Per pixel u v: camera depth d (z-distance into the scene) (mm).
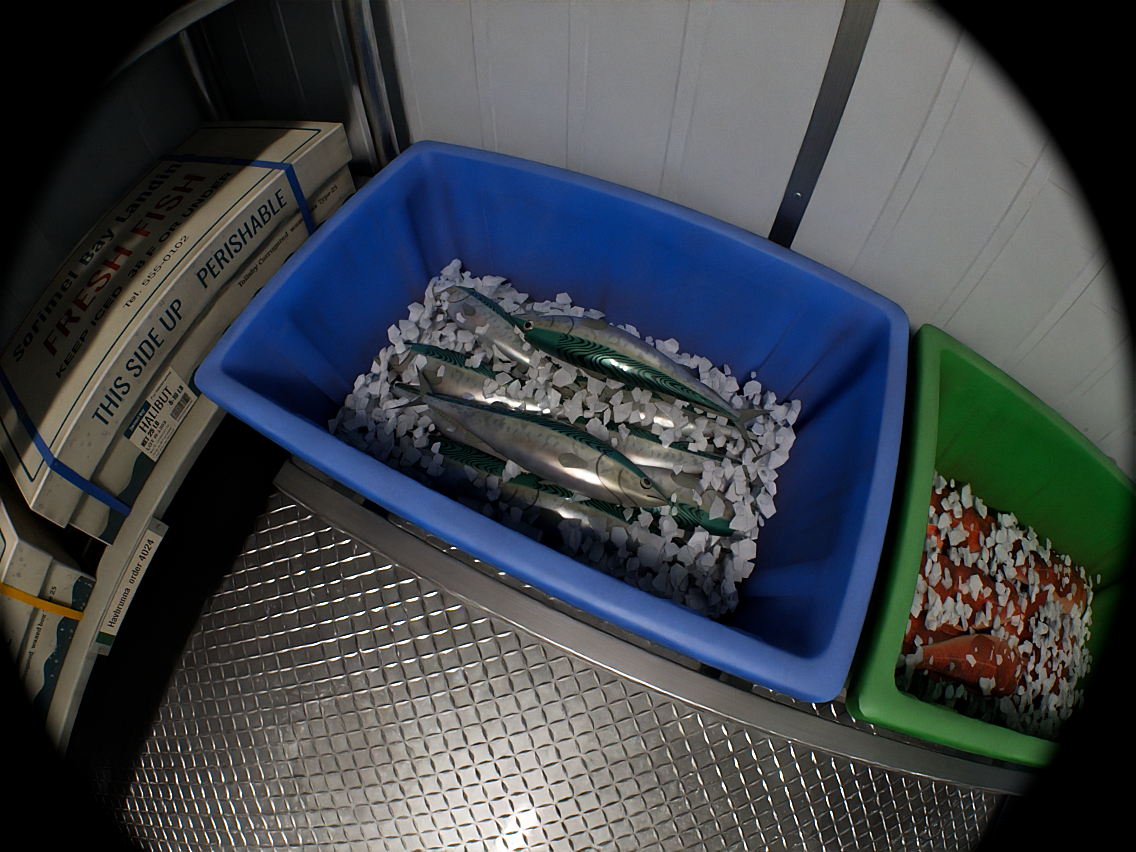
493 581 581
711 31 355
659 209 506
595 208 536
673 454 538
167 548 778
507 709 694
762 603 463
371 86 487
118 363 371
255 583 761
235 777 610
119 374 378
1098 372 362
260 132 528
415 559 590
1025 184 288
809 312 508
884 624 326
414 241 615
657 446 540
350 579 773
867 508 366
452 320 631
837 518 403
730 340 590
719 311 567
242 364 451
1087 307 324
